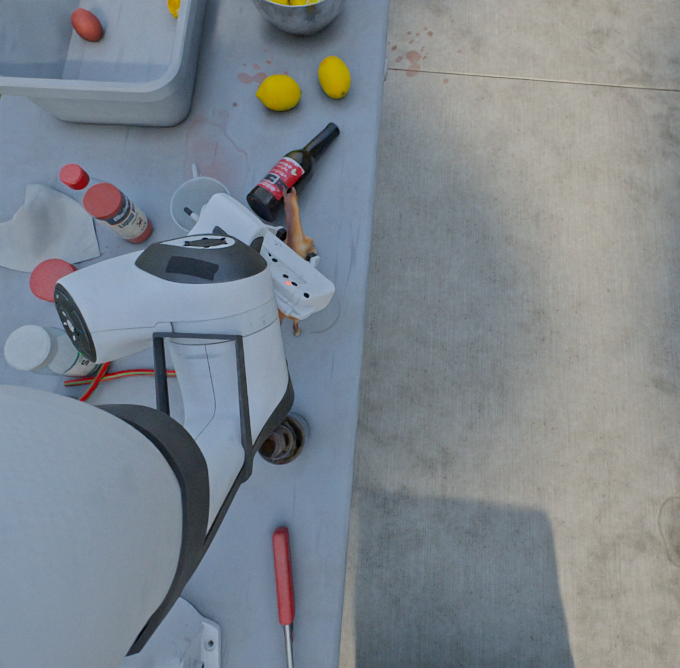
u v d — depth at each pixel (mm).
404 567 1234
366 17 763
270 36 752
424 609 1210
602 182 1514
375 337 1385
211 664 529
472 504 1273
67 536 87
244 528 574
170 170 693
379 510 1268
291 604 527
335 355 627
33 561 79
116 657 99
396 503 1273
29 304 641
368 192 686
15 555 77
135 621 109
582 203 1495
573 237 1466
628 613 1211
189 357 284
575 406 1339
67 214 666
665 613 1212
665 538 1255
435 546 1247
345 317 640
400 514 1266
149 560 115
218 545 569
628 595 1221
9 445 89
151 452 129
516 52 1635
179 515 145
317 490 585
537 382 1355
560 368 1365
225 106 720
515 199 1497
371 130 711
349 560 1237
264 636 546
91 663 86
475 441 1314
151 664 449
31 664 72
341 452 596
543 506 1273
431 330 1391
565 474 1294
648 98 1593
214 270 265
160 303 269
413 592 1220
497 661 1183
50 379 617
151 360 624
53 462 93
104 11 756
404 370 1361
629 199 1500
